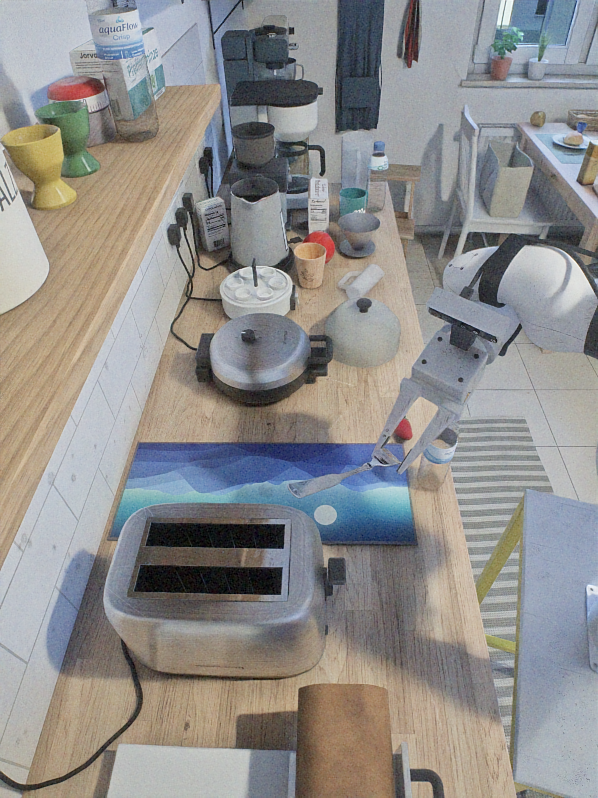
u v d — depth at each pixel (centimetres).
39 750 61.0
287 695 65.1
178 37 125.8
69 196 44.6
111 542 81.3
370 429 96.7
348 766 49.1
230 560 58.5
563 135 244.0
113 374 87.0
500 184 237.2
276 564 58.1
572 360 241.7
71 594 71.5
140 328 100.1
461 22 244.6
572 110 257.2
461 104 272.3
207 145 157.7
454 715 62.9
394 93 269.5
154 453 93.5
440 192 308.9
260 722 63.0
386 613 72.3
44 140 40.1
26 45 60.1
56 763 60.0
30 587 61.2
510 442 207.2
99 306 33.4
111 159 51.9
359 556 78.6
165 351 114.3
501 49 250.4
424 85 266.1
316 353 105.5
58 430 27.7
